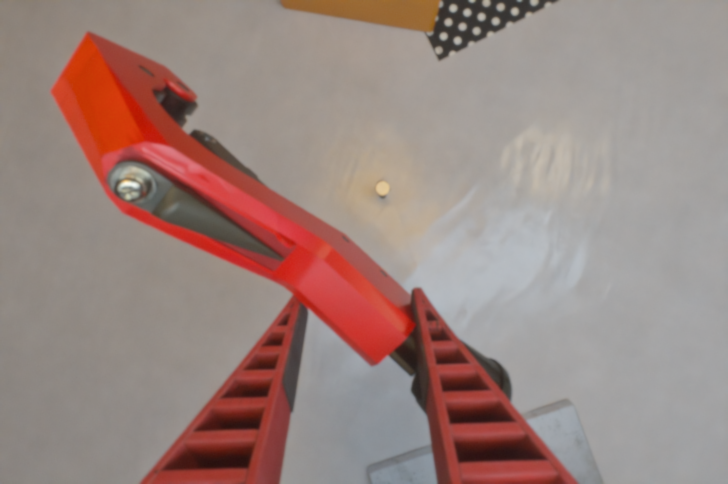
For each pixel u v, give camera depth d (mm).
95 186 528
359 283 153
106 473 525
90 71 131
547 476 98
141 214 120
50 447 530
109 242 527
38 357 531
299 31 513
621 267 489
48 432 530
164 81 169
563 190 494
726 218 483
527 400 495
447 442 105
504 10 498
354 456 507
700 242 484
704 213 484
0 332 535
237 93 518
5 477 533
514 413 112
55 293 531
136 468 523
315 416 510
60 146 531
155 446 522
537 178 495
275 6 515
